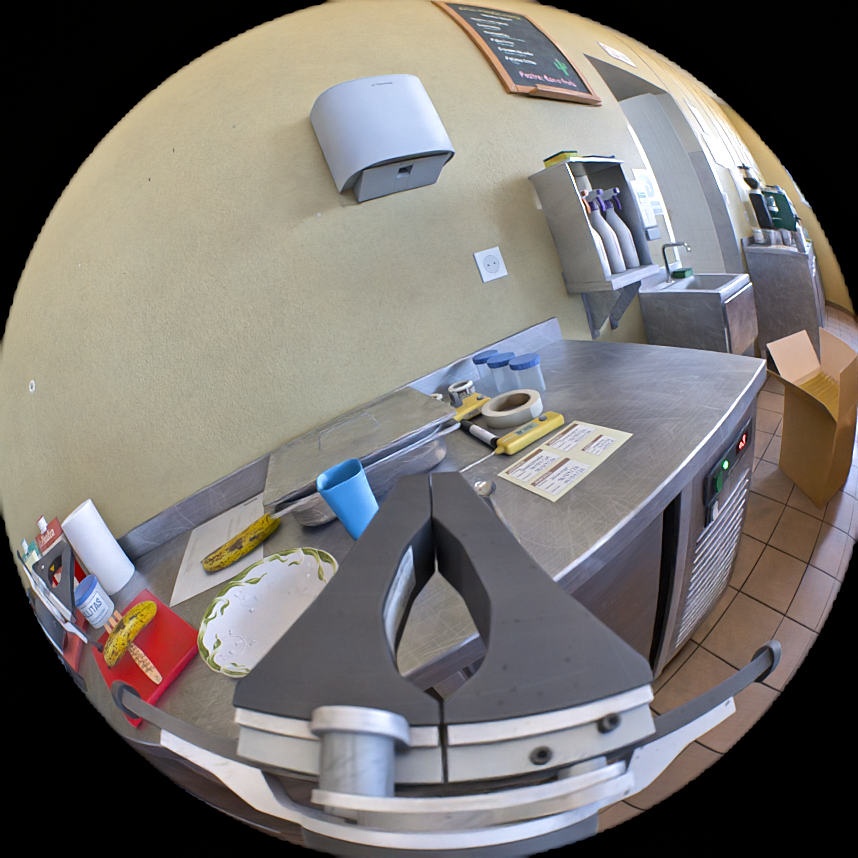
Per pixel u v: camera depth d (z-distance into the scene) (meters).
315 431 0.739
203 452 0.742
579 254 0.914
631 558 0.413
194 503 0.727
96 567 0.518
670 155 1.810
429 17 0.607
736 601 0.809
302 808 0.313
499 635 0.067
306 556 0.453
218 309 0.692
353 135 0.589
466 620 0.311
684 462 0.379
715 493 0.487
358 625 0.071
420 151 0.636
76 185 0.355
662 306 1.099
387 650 0.066
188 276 0.644
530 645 0.064
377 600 0.077
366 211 0.769
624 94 2.626
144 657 0.313
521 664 0.061
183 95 0.443
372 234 0.789
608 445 0.475
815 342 1.286
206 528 0.705
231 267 0.681
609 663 0.057
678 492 0.385
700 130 1.286
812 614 0.473
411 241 0.829
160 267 0.609
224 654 0.322
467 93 0.768
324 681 0.059
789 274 1.290
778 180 1.742
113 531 0.663
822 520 0.749
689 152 1.416
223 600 0.410
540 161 0.910
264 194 0.665
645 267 0.922
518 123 0.852
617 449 0.461
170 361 0.670
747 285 0.947
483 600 0.082
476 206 0.870
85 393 0.581
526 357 0.722
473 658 0.300
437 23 0.631
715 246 1.973
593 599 0.399
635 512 0.350
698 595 0.601
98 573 0.521
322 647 0.066
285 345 0.772
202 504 0.736
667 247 1.216
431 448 0.579
